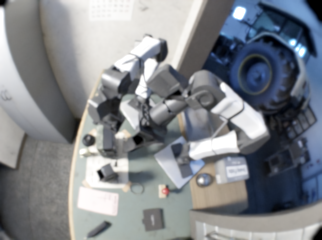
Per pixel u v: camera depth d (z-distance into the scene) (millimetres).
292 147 1194
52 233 585
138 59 316
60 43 590
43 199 813
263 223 115
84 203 382
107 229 343
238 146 307
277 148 2402
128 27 637
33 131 970
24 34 246
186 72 798
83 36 615
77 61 790
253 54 1940
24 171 867
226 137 356
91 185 439
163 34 711
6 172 649
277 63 1310
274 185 1628
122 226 369
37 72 562
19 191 658
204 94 205
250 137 262
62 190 996
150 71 478
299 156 978
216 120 855
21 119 729
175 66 849
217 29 493
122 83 295
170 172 548
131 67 301
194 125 766
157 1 480
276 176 1790
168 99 273
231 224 207
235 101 211
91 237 295
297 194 1497
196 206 481
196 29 512
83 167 474
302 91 1047
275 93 1525
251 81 2359
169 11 549
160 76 224
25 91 484
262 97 1892
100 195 426
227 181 497
